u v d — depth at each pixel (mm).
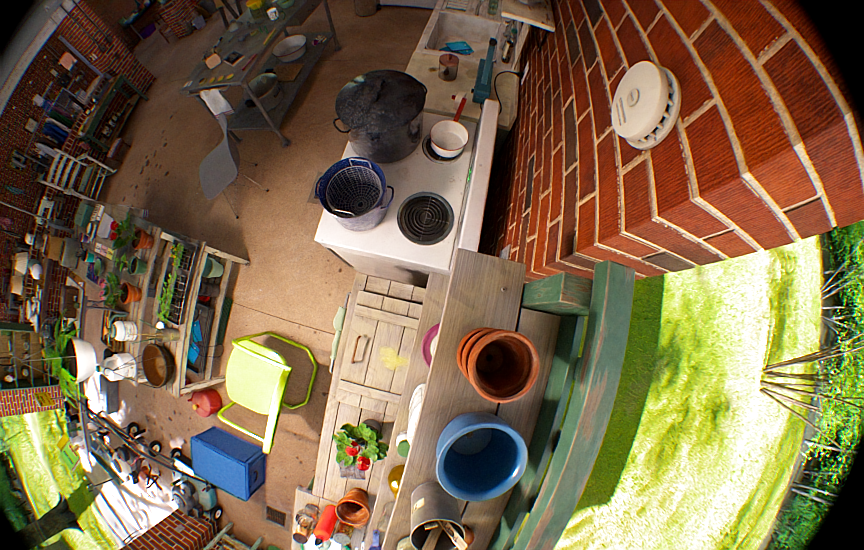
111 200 2155
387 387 1067
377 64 2308
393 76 919
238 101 2276
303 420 1868
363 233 1126
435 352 406
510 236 936
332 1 2541
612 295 266
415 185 1154
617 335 260
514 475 289
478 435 382
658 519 1762
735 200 149
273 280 2012
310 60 2039
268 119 1785
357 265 1610
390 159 1121
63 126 1253
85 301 1294
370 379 1071
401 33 2389
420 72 1240
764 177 100
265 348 1583
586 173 450
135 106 2392
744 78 83
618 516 1815
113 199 2155
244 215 2087
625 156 322
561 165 576
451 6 1359
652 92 210
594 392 252
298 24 1535
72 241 1126
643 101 231
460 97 1123
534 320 411
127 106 2171
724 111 126
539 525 229
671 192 225
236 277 2015
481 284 419
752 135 97
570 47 523
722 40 88
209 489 1614
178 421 1828
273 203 2098
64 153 1340
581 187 466
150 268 1227
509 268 422
